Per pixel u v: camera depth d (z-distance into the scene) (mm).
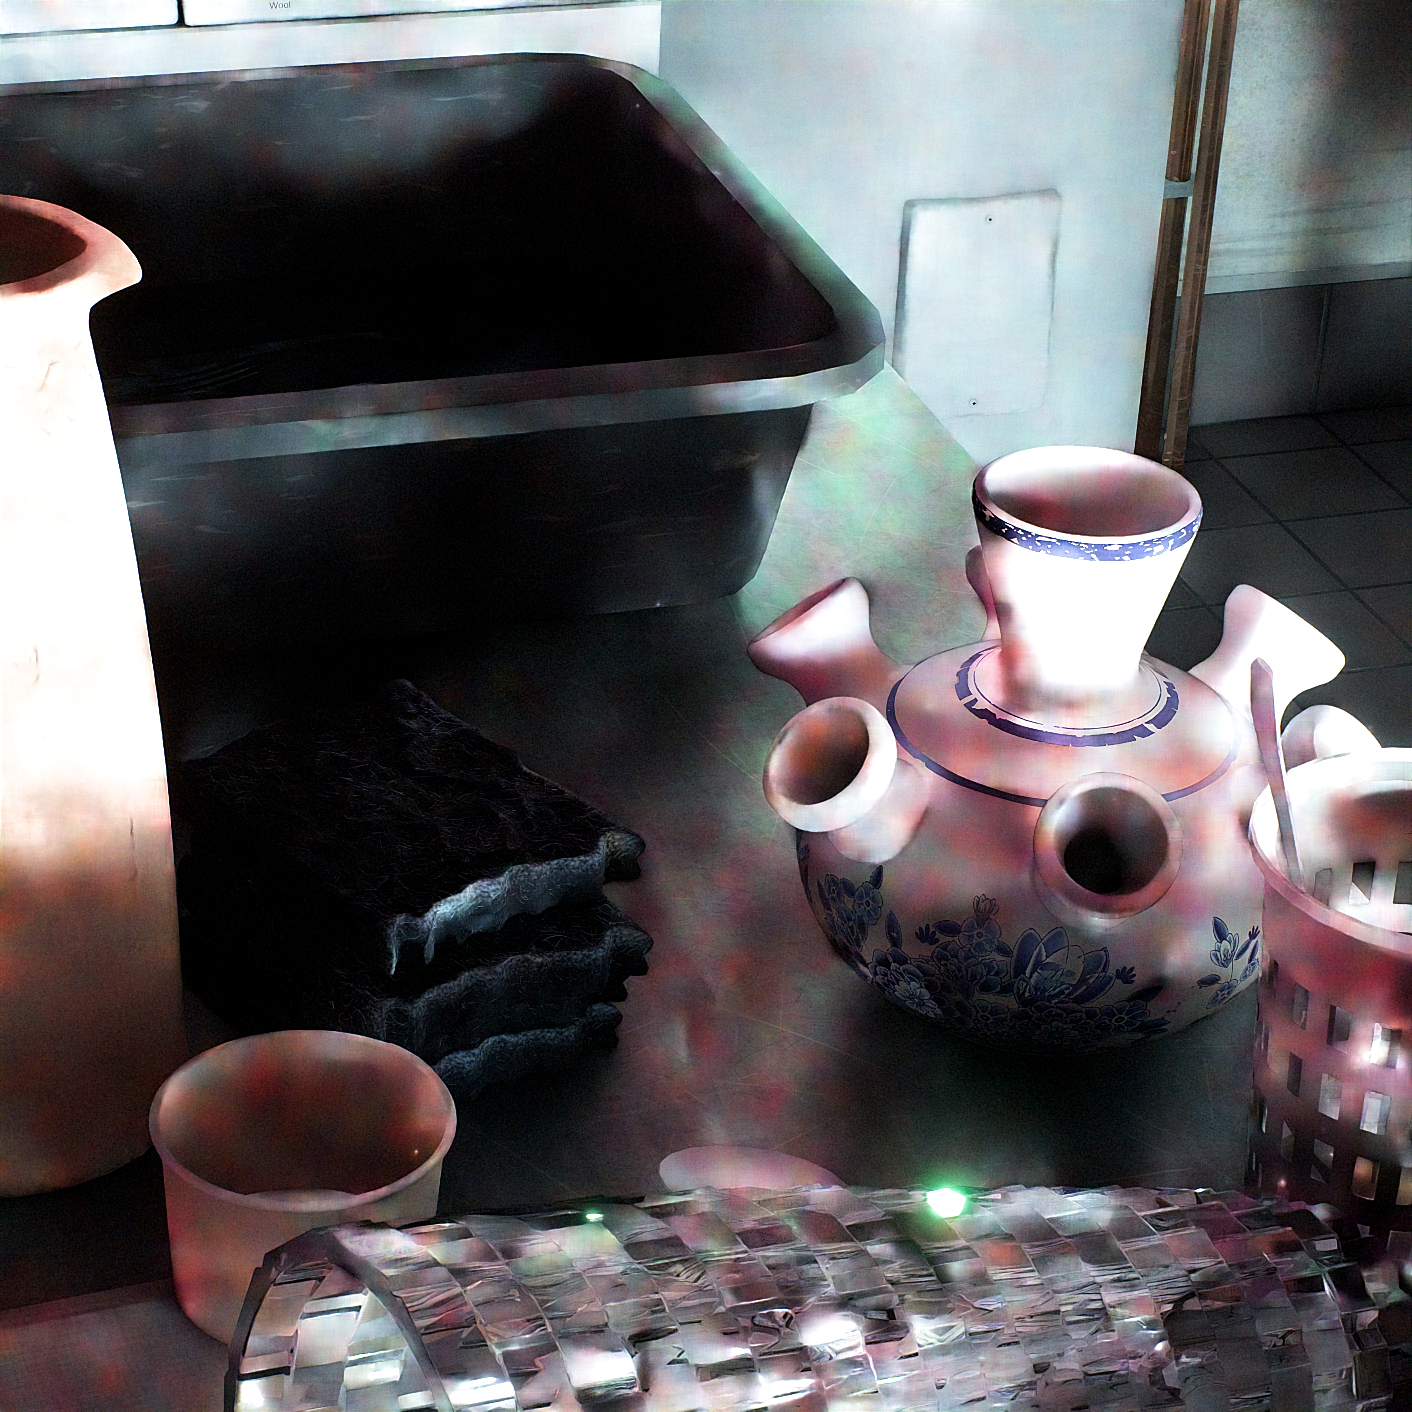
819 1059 1156
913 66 2878
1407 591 3491
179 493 1317
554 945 1107
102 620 1010
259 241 1632
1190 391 3348
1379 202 3756
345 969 1086
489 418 1312
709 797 1302
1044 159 2953
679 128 1576
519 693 1366
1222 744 1139
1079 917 1086
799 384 1348
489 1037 1125
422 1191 1002
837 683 1174
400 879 1098
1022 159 2943
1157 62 3020
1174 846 1063
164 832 1066
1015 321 2999
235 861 1129
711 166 1535
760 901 1240
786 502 1528
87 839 1028
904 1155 1111
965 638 1423
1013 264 2972
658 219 1583
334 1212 980
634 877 1131
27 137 1583
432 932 1083
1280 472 3727
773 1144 1113
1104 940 1098
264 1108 1056
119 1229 1060
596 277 1656
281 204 1630
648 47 2725
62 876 1027
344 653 1389
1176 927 1103
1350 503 3666
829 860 1139
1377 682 3318
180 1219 1001
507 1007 1120
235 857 1129
